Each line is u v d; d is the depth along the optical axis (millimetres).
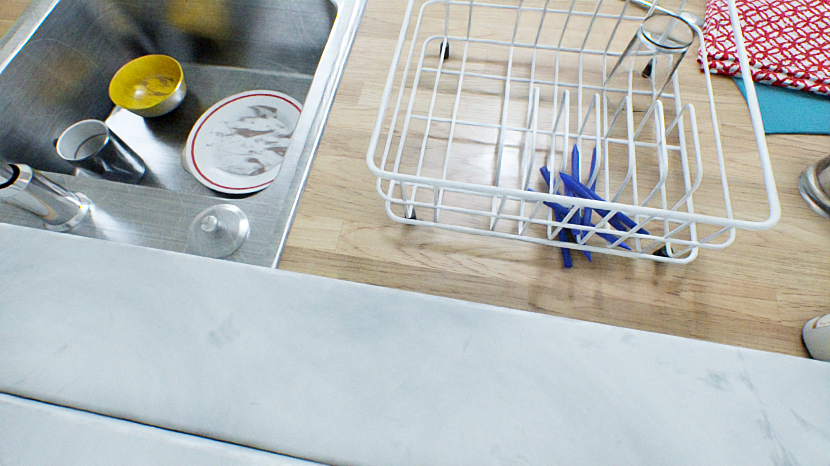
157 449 213
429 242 459
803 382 235
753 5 576
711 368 240
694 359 242
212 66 822
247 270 277
